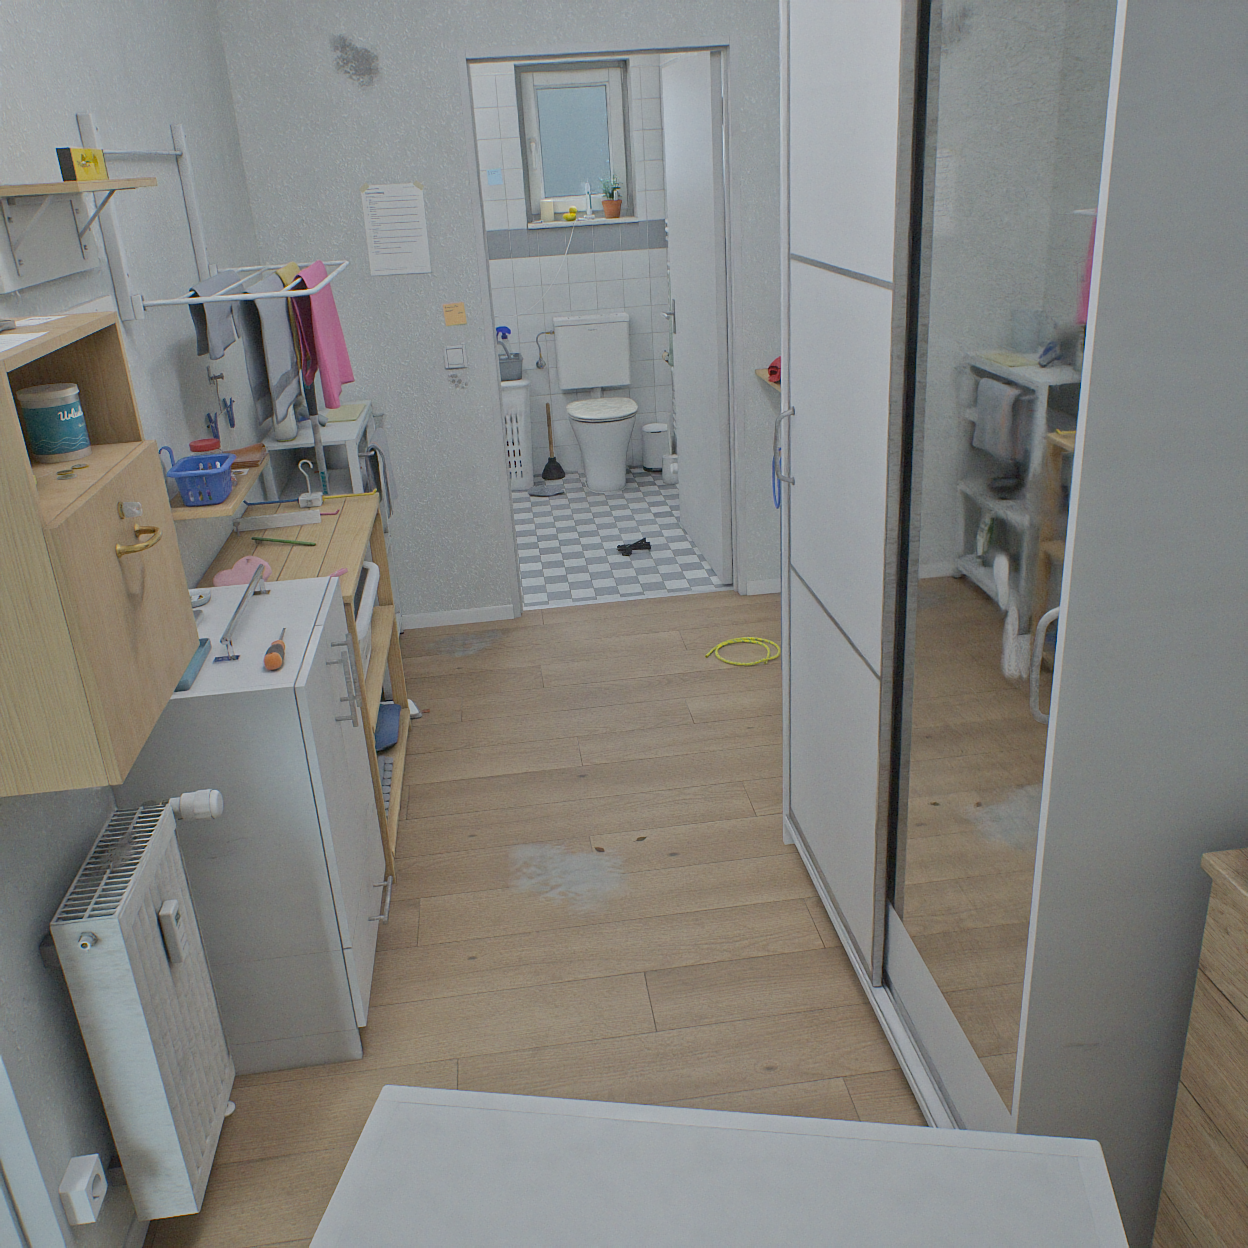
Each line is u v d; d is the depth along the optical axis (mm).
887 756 2158
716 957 2617
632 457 6709
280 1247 1977
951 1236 1068
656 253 6295
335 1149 2167
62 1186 1711
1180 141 1159
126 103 2603
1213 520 1325
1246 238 1205
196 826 2133
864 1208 1101
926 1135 1177
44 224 1986
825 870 2667
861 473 2104
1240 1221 1453
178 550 1898
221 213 3464
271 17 3726
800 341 2426
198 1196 1907
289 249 3994
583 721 3740
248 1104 2284
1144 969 1570
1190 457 1292
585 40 3866
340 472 4052
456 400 4260
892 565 2011
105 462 1694
